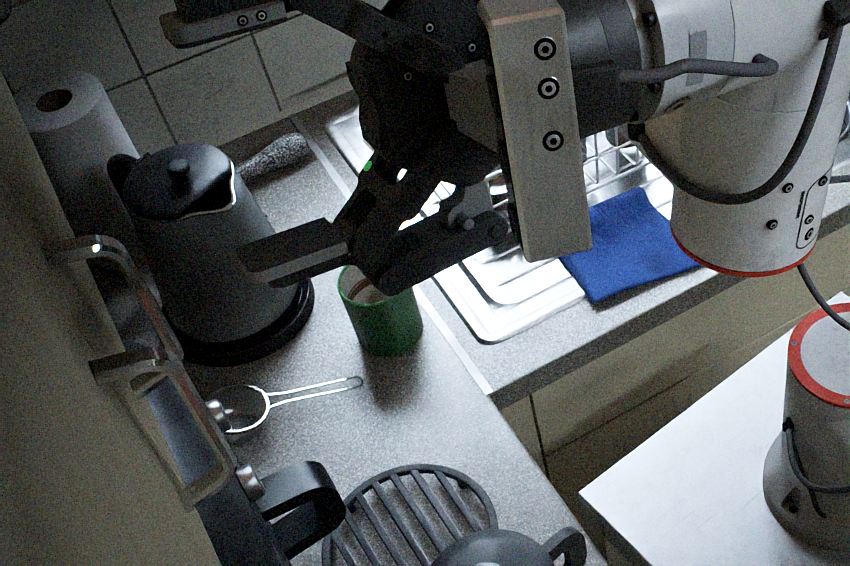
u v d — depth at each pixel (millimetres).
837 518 1072
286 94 1623
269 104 1618
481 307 1369
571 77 376
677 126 567
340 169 1555
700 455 1181
